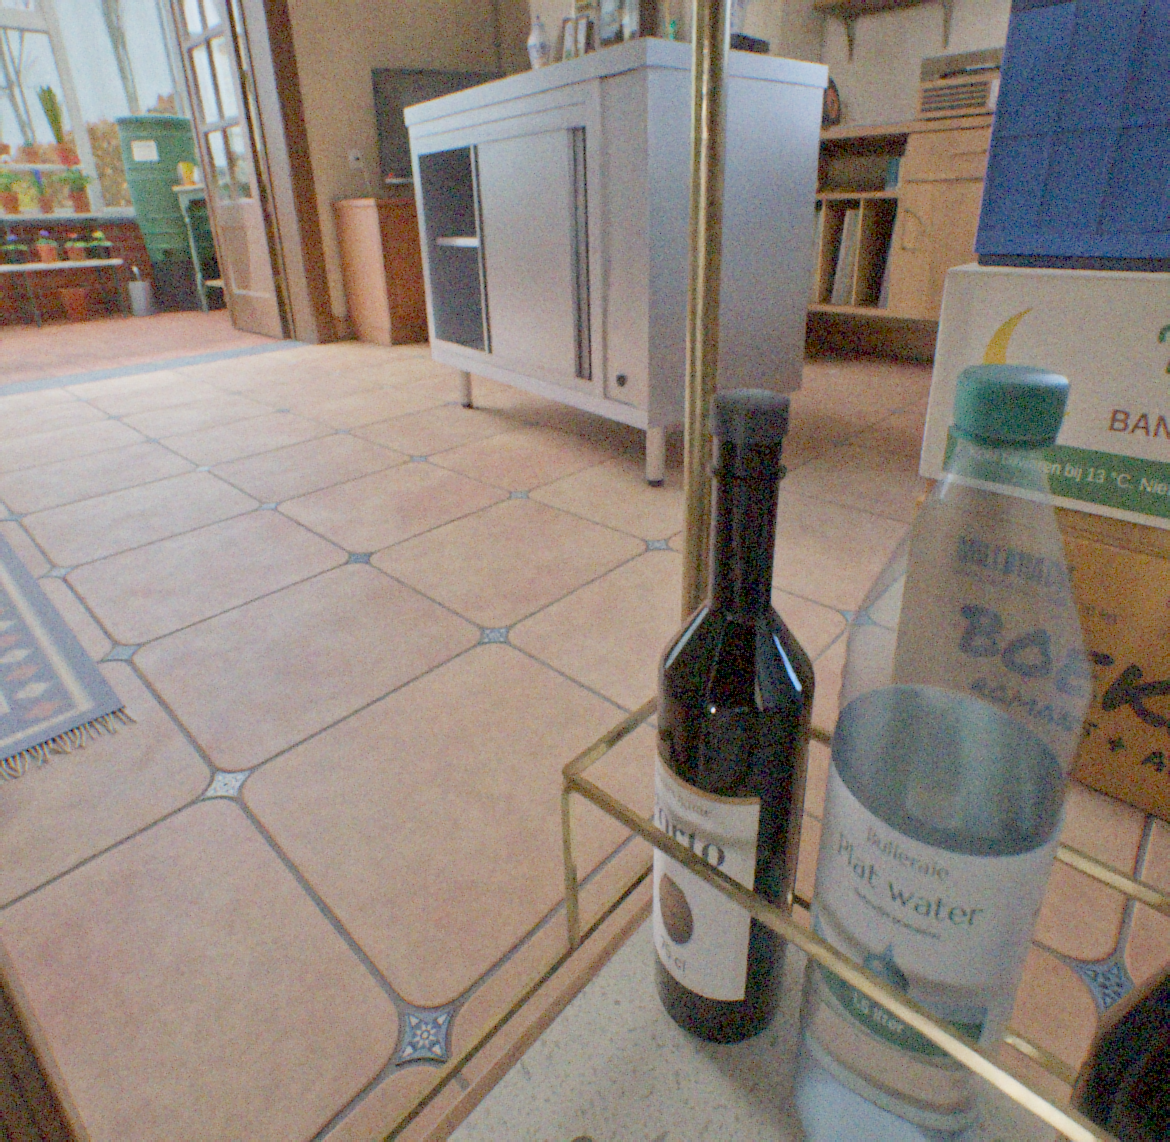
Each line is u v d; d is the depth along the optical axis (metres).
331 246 3.857
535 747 0.944
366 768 0.916
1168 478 0.710
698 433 0.382
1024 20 0.723
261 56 3.487
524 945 0.691
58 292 5.262
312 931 0.708
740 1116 0.355
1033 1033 0.601
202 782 0.900
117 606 1.318
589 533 1.555
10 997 0.283
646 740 0.951
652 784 0.878
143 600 1.336
